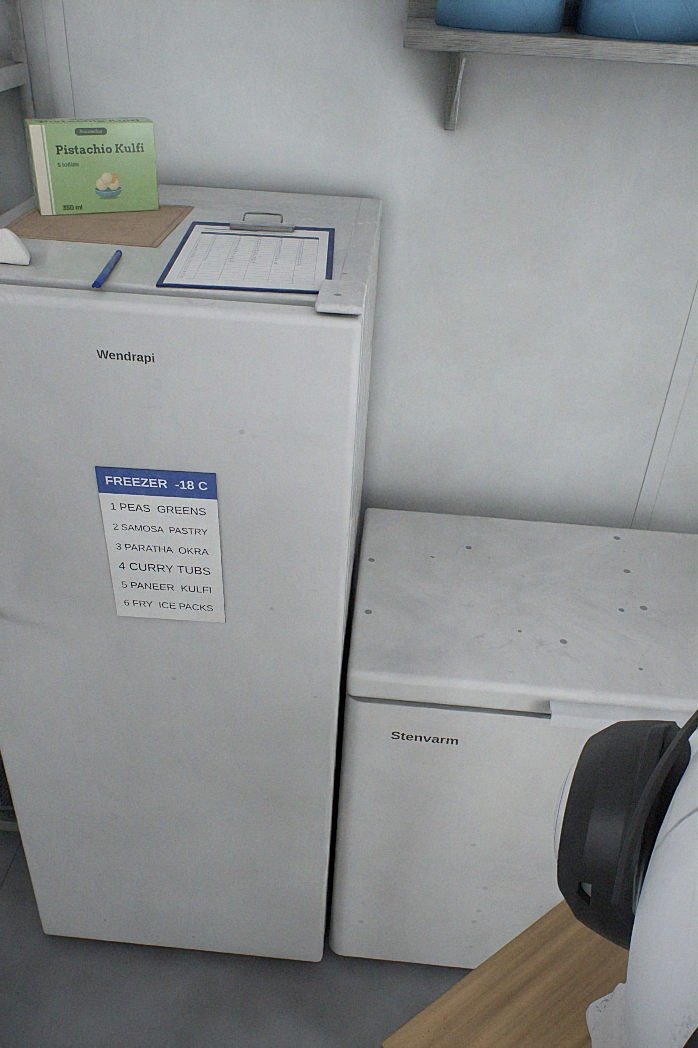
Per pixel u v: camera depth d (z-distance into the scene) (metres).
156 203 1.452
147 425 1.180
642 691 1.415
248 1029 1.768
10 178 1.671
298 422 1.159
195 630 1.370
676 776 0.362
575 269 1.681
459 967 1.897
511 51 1.231
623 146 1.558
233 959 1.888
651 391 1.803
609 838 0.366
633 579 1.674
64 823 1.657
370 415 1.883
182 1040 1.744
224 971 1.865
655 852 0.267
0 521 1.285
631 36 1.244
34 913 1.955
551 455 1.901
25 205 1.449
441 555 1.710
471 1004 0.905
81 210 1.412
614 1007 0.838
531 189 1.609
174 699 1.456
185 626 1.367
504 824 1.594
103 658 1.418
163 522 1.261
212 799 1.586
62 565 1.321
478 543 1.752
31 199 1.484
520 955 0.953
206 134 1.601
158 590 1.330
